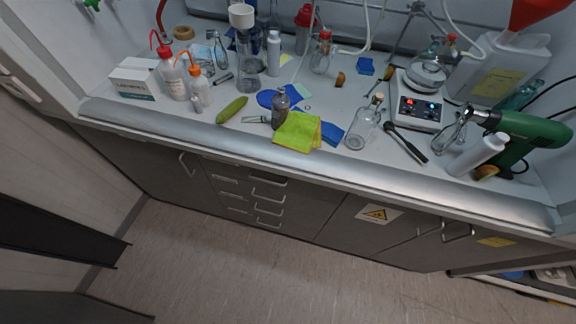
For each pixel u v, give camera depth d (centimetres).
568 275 121.7
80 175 99.4
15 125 73.3
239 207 109.3
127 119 66.0
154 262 126.8
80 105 71.4
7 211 71.5
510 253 73.9
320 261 132.6
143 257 127.9
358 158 64.8
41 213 81.6
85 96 74.0
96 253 110.4
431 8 83.5
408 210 67.6
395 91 77.7
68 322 69.2
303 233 118.0
